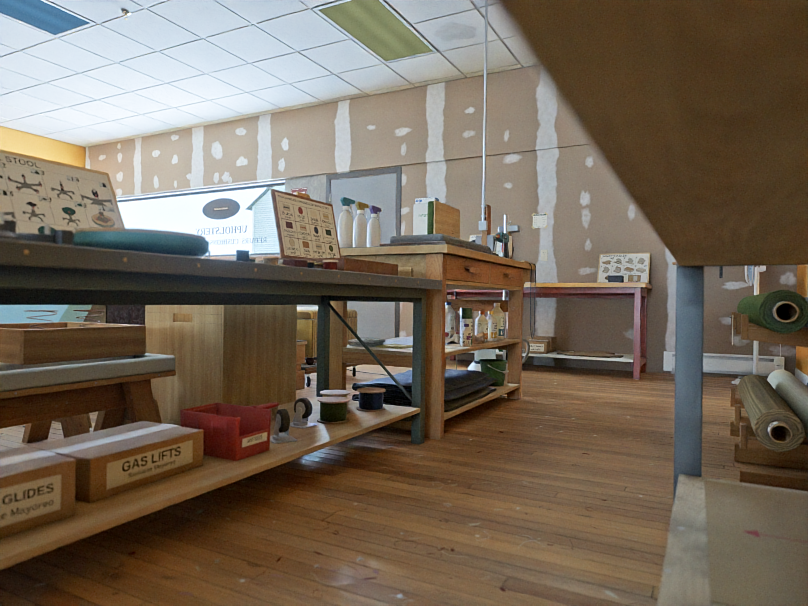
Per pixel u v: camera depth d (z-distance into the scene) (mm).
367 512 1695
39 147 8531
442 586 1260
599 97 259
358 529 1566
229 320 2390
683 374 1374
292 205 2207
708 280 5060
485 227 3923
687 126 300
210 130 7879
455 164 6201
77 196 1673
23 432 2624
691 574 863
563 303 5648
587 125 300
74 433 2314
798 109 272
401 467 2155
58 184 1637
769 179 423
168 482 1446
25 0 4640
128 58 5755
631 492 1905
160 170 8343
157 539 1485
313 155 7055
